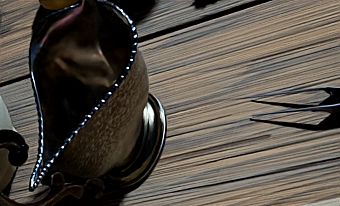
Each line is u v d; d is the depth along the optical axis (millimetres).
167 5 439
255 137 338
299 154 318
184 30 415
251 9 395
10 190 413
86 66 365
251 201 317
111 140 319
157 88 397
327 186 300
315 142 317
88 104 371
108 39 349
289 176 314
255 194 318
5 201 239
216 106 364
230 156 339
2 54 511
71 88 363
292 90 343
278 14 380
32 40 333
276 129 334
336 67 337
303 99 336
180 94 384
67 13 331
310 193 303
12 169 412
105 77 373
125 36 323
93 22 343
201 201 332
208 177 338
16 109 460
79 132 288
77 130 283
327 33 353
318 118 324
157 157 359
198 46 400
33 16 520
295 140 324
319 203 259
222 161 340
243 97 357
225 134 349
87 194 376
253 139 337
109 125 310
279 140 329
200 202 332
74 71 363
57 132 313
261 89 354
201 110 368
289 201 306
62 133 319
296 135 325
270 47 369
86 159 301
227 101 362
